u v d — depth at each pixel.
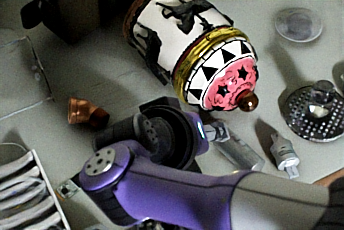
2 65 0.916
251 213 0.383
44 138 0.841
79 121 0.836
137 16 0.826
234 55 0.768
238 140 0.801
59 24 0.882
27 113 0.865
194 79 0.774
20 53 0.928
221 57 0.766
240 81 0.775
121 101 0.874
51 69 0.910
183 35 0.784
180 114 0.598
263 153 0.822
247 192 0.391
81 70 0.908
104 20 0.949
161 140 0.543
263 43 0.931
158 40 0.797
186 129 0.587
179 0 0.810
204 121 0.853
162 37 0.798
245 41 0.794
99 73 0.904
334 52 0.919
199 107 0.802
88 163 0.482
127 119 0.520
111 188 0.460
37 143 0.837
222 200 0.396
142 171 0.456
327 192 0.370
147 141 0.512
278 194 0.381
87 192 0.468
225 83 0.770
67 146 0.833
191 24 0.781
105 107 0.869
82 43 0.938
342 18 0.958
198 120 0.630
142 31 0.822
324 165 0.810
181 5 0.797
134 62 0.915
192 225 0.426
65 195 0.790
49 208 0.763
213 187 0.412
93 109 0.834
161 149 0.556
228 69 0.770
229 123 0.850
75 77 0.900
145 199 0.445
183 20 0.785
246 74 0.774
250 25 0.953
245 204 0.387
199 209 0.415
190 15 0.784
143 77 0.898
